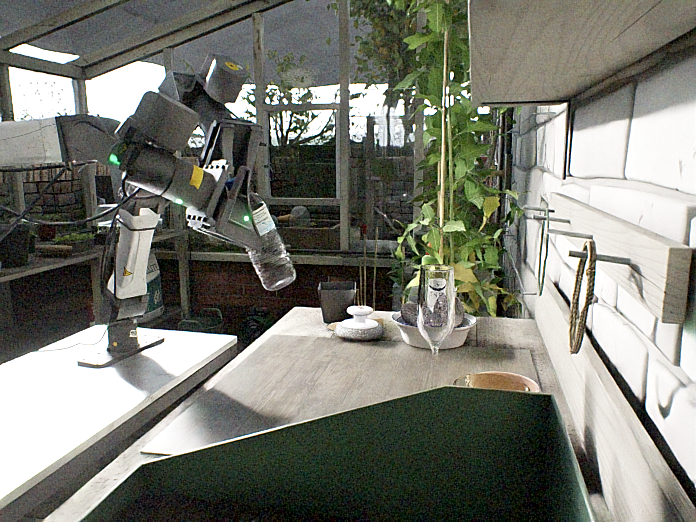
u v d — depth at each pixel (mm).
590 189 979
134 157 733
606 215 781
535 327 1330
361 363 1092
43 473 814
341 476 602
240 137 917
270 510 615
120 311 1217
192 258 3688
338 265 3505
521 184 2335
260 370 1059
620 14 465
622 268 660
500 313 3350
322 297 1342
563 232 829
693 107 533
